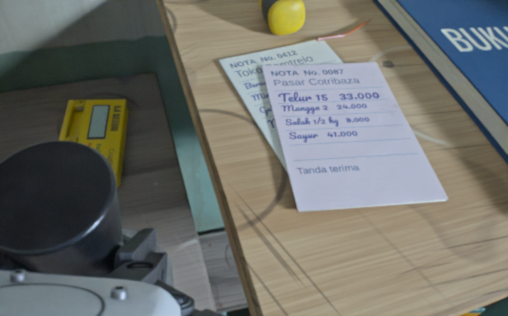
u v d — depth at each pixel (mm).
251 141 271
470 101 310
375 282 215
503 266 229
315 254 222
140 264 139
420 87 327
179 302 120
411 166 264
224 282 786
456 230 241
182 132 612
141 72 503
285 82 307
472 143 291
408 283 217
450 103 318
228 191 243
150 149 426
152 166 412
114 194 128
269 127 278
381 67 339
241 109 290
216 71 314
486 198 260
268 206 239
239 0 385
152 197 388
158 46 482
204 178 724
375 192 247
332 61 332
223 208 241
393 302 209
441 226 242
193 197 762
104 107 427
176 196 391
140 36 464
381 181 253
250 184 248
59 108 450
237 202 239
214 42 338
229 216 234
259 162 260
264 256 218
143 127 444
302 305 204
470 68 313
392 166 262
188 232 368
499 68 318
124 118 424
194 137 629
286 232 229
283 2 327
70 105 425
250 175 253
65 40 439
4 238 115
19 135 421
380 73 324
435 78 337
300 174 251
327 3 398
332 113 290
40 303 82
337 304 206
